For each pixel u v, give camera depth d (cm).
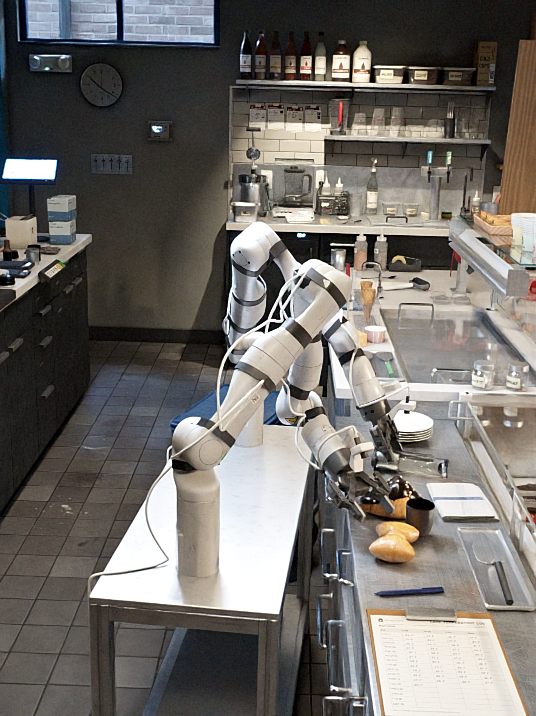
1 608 314.6
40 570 339.6
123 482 416.4
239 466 254.5
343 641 215.9
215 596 189.3
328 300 192.8
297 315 202.0
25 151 611.5
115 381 557.6
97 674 192.8
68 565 343.7
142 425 486.7
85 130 606.8
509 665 153.9
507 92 593.6
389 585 178.4
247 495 236.5
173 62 593.8
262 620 184.7
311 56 577.7
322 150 606.5
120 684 276.4
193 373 576.8
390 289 400.3
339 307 196.4
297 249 562.3
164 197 617.4
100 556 351.2
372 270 444.2
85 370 508.6
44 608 315.3
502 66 589.4
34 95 601.6
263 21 585.6
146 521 200.1
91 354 611.9
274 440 273.9
